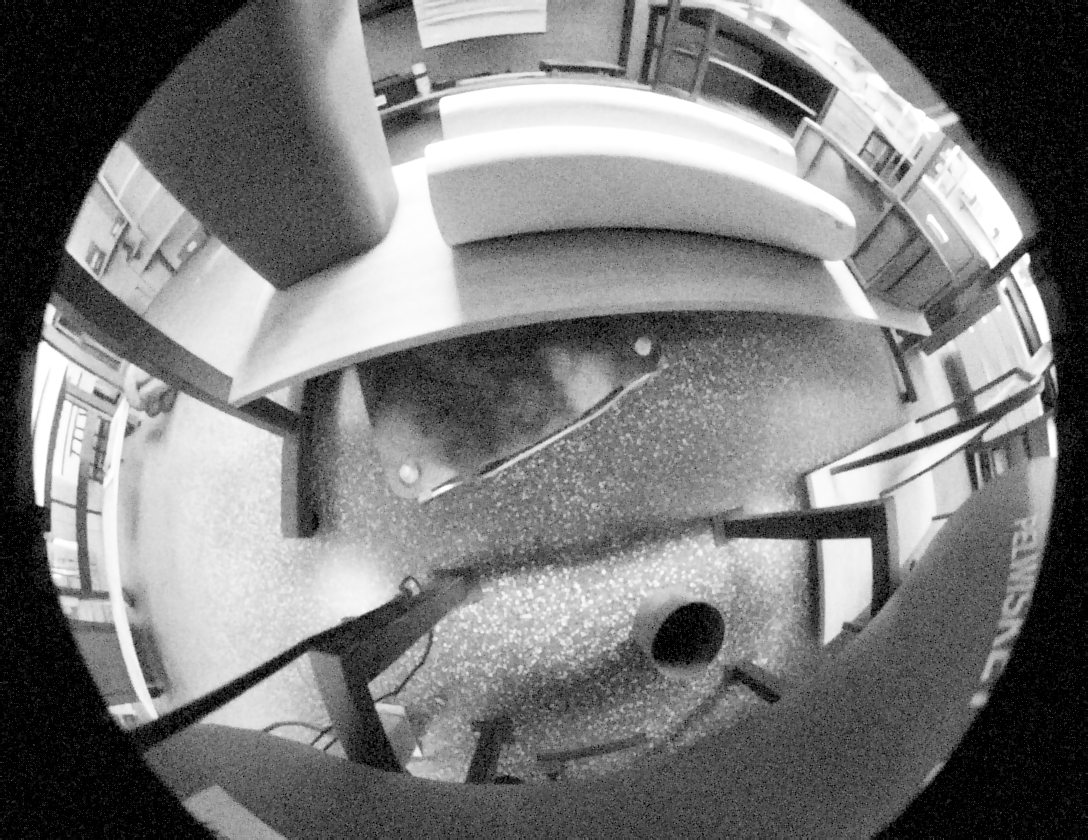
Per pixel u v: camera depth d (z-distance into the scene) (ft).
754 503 1.341
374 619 0.588
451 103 0.681
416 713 1.028
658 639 1.157
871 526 0.444
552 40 2.366
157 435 1.468
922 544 1.099
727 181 0.629
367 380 1.109
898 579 0.336
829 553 1.085
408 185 1.081
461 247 0.903
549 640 1.180
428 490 0.985
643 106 0.732
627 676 1.113
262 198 0.460
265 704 0.867
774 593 1.190
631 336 1.151
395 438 1.038
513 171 0.606
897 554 0.358
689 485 1.378
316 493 1.362
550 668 1.137
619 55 2.597
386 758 0.301
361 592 1.221
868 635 0.179
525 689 1.101
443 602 0.922
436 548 1.301
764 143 0.767
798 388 1.537
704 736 0.947
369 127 0.577
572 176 0.632
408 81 2.069
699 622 1.125
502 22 1.316
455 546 1.305
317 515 1.323
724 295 0.849
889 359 1.680
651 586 1.246
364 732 0.300
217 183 0.279
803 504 1.324
